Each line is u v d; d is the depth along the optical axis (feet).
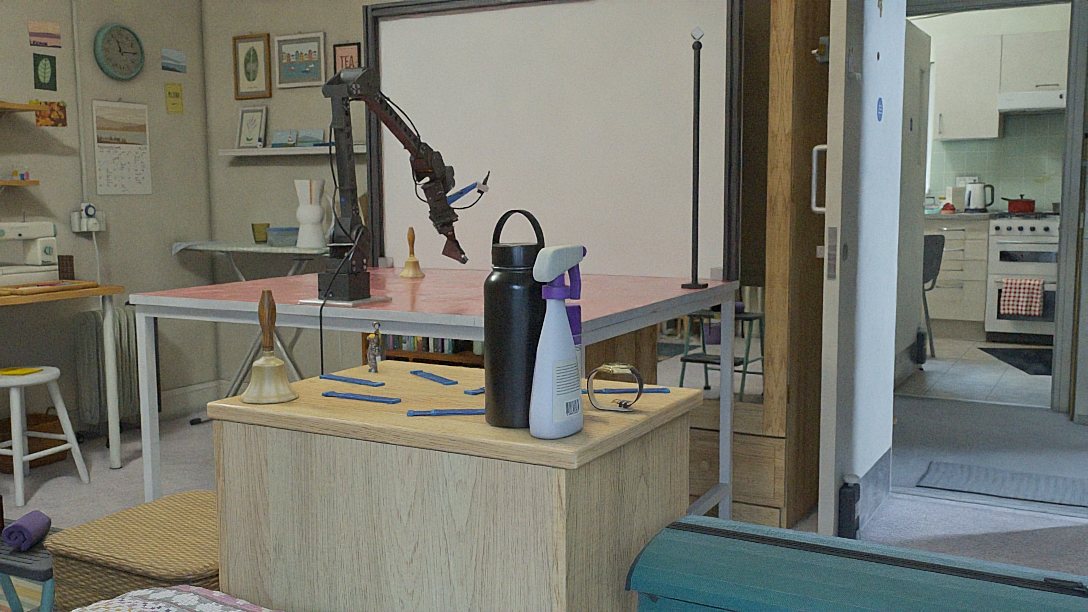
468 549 4.271
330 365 16.547
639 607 4.035
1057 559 10.354
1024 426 15.995
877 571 3.812
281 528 4.773
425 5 11.655
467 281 10.405
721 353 10.405
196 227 17.231
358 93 8.389
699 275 10.576
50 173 14.882
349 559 4.591
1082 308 15.842
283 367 4.975
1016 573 3.788
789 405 10.999
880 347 11.543
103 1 15.504
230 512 4.924
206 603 4.440
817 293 11.767
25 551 6.414
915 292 20.282
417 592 4.424
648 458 4.708
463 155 11.742
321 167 16.227
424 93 11.901
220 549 4.973
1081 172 16.539
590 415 4.586
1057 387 16.980
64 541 5.634
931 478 13.110
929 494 12.476
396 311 7.973
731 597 3.815
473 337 7.708
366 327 8.164
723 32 10.207
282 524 4.768
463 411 4.617
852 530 10.116
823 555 3.967
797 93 10.684
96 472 13.732
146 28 16.188
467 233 11.823
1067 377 16.877
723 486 10.411
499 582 4.212
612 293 9.155
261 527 4.835
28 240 13.924
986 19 25.486
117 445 13.879
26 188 14.575
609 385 5.272
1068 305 16.764
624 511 4.506
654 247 10.775
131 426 16.231
